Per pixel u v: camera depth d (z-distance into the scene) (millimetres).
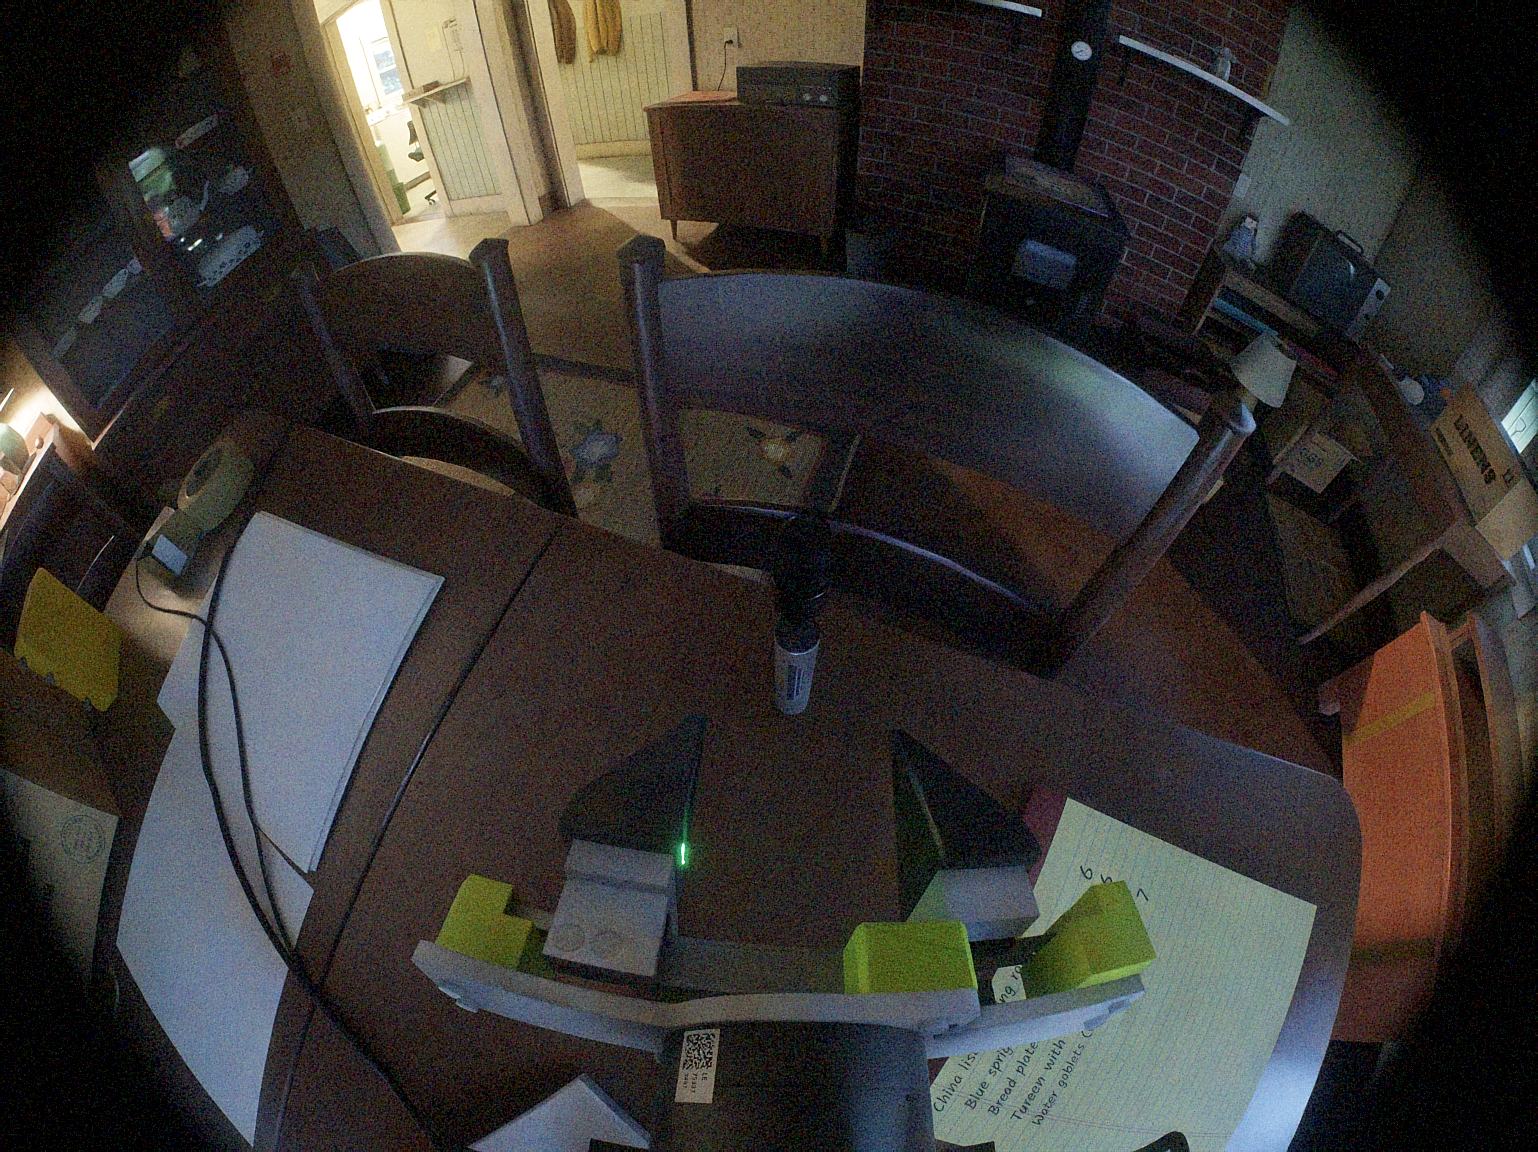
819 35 1452
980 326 232
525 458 441
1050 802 261
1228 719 984
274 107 835
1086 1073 171
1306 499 1363
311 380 1386
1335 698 892
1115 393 217
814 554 156
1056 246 1092
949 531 1289
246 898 217
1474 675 449
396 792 274
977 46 1105
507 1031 203
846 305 252
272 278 1052
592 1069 195
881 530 379
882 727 297
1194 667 1065
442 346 385
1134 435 225
